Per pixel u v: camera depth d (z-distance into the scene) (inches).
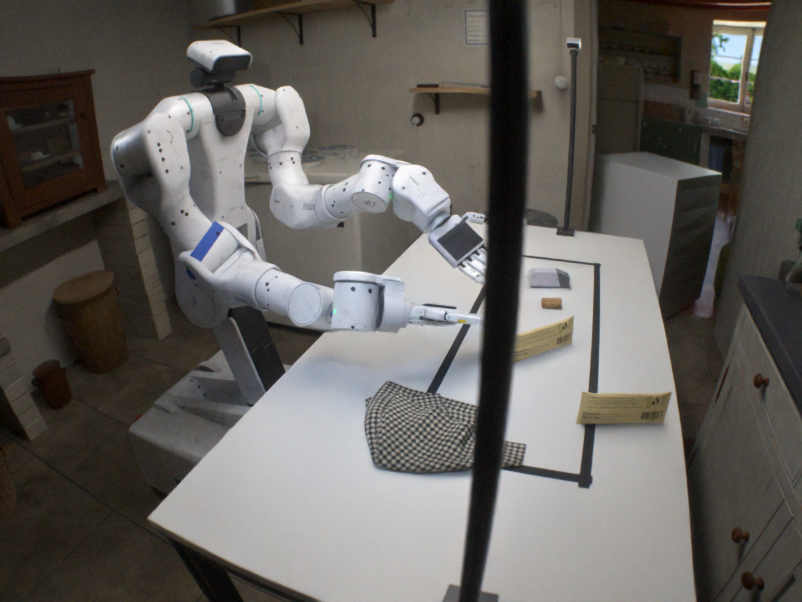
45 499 56.57
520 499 24.32
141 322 98.66
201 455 48.31
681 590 17.63
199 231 36.22
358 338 39.88
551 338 36.30
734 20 185.76
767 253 66.25
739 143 142.93
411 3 87.24
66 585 45.13
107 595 44.55
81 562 48.09
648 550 20.07
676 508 22.14
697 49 199.50
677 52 198.99
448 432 28.52
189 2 102.04
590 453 26.93
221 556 21.03
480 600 18.48
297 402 32.53
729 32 200.49
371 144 104.58
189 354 94.01
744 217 78.00
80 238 88.95
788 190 58.51
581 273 50.11
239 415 51.04
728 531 33.88
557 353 36.81
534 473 25.94
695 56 201.62
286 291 33.57
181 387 59.50
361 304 31.20
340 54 97.42
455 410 31.31
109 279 84.81
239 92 40.29
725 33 201.54
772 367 32.27
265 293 34.43
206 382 61.03
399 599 19.20
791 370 26.96
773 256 63.70
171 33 99.88
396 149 103.08
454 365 36.02
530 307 43.70
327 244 87.43
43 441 67.70
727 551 32.54
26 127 62.40
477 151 97.03
